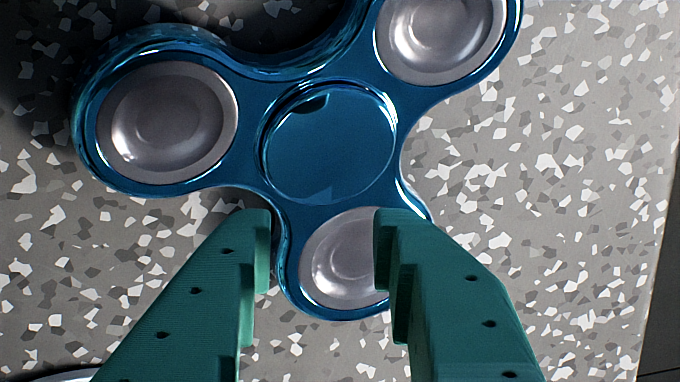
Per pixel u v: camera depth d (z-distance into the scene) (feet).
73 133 0.678
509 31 0.719
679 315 5.381
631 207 0.861
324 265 0.772
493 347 0.545
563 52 0.779
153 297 0.787
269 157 0.705
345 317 0.793
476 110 0.783
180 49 0.667
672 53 0.803
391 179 0.749
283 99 0.698
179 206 0.758
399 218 0.632
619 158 0.835
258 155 0.712
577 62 0.786
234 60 0.682
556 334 0.903
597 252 0.873
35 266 0.751
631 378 0.950
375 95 0.709
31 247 0.743
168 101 0.685
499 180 0.816
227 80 0.684
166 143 0.698
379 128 0.716
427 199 0.808
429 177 0.799
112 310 0.783
